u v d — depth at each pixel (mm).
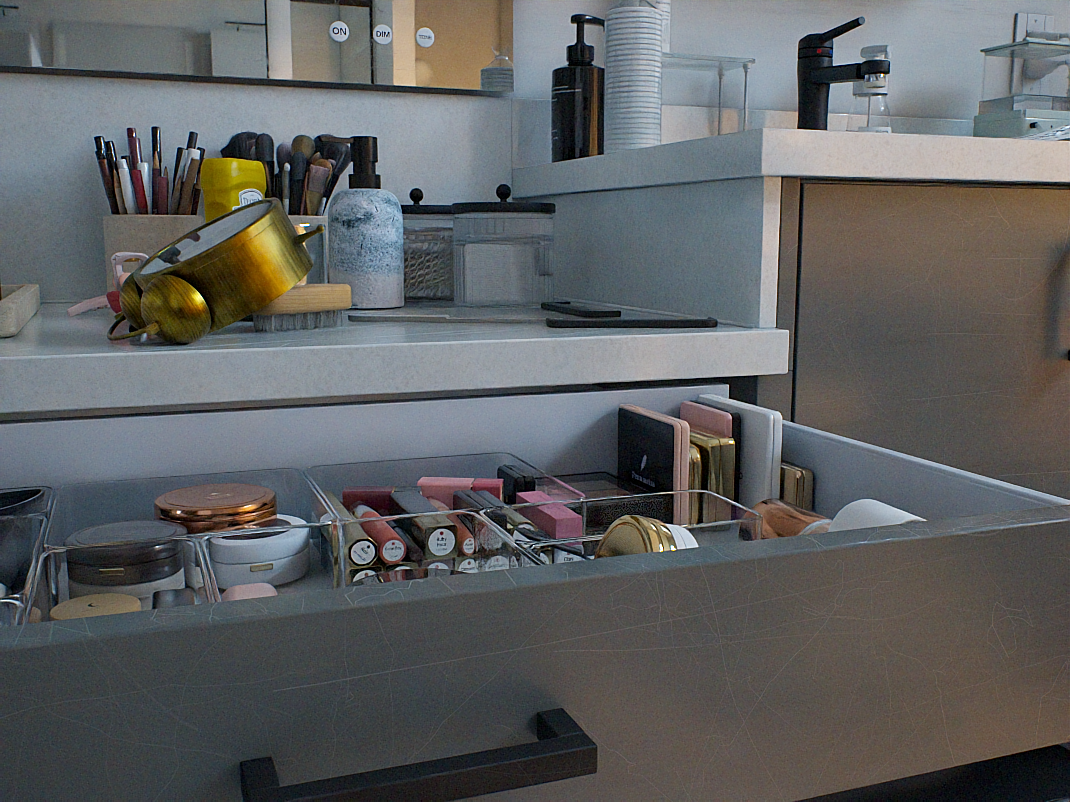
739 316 886
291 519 666
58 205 1154
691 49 1405
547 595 361
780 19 1445
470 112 1300
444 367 749
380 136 1266
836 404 897
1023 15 1581
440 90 1295
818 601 402
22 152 1135
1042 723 454
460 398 764
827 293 878
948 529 425
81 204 1162
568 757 339
